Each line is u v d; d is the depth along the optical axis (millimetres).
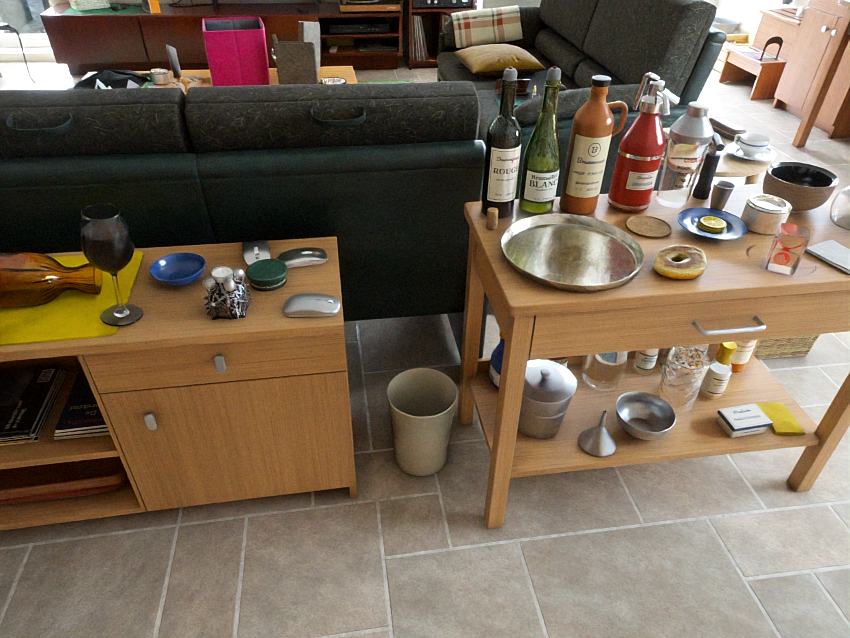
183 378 1269
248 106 1381
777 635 1358
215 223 1472
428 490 1638
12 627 1351
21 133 1284
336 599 1400
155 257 1376
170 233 1475
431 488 1643
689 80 2458
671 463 1725
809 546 1530
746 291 1177
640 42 2525
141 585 1424
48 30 4220
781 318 1256
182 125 1383
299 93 1414
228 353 1249
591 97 1272
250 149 1428
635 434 1500
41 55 4696
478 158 1448
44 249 1460
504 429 1333
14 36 4765
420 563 1471
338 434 1437
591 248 1277
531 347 1202
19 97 1344
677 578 1454
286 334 1186
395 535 1530
